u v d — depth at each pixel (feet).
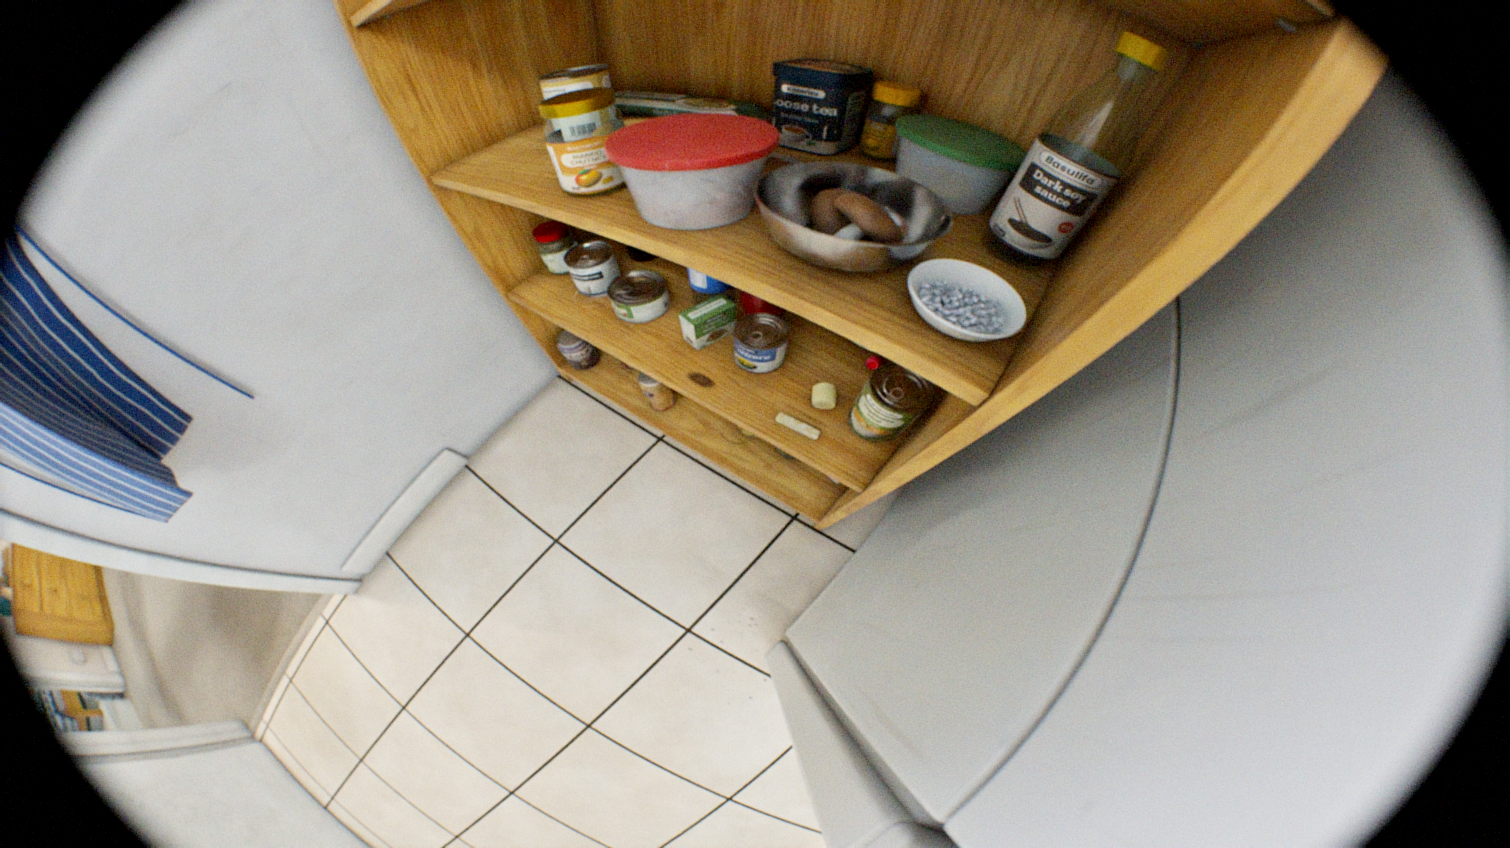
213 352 0.867
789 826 1.852
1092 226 0.772
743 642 2.491
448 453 2.667
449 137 1.103
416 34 0.543
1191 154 0.279
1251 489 0.323
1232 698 0.171
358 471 2.038
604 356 3.051
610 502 2.854
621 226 0.960
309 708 1.828
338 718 1.859
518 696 2.222
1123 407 0.806
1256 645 0.190
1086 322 0.478
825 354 1.953
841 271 0.893
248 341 1.015
